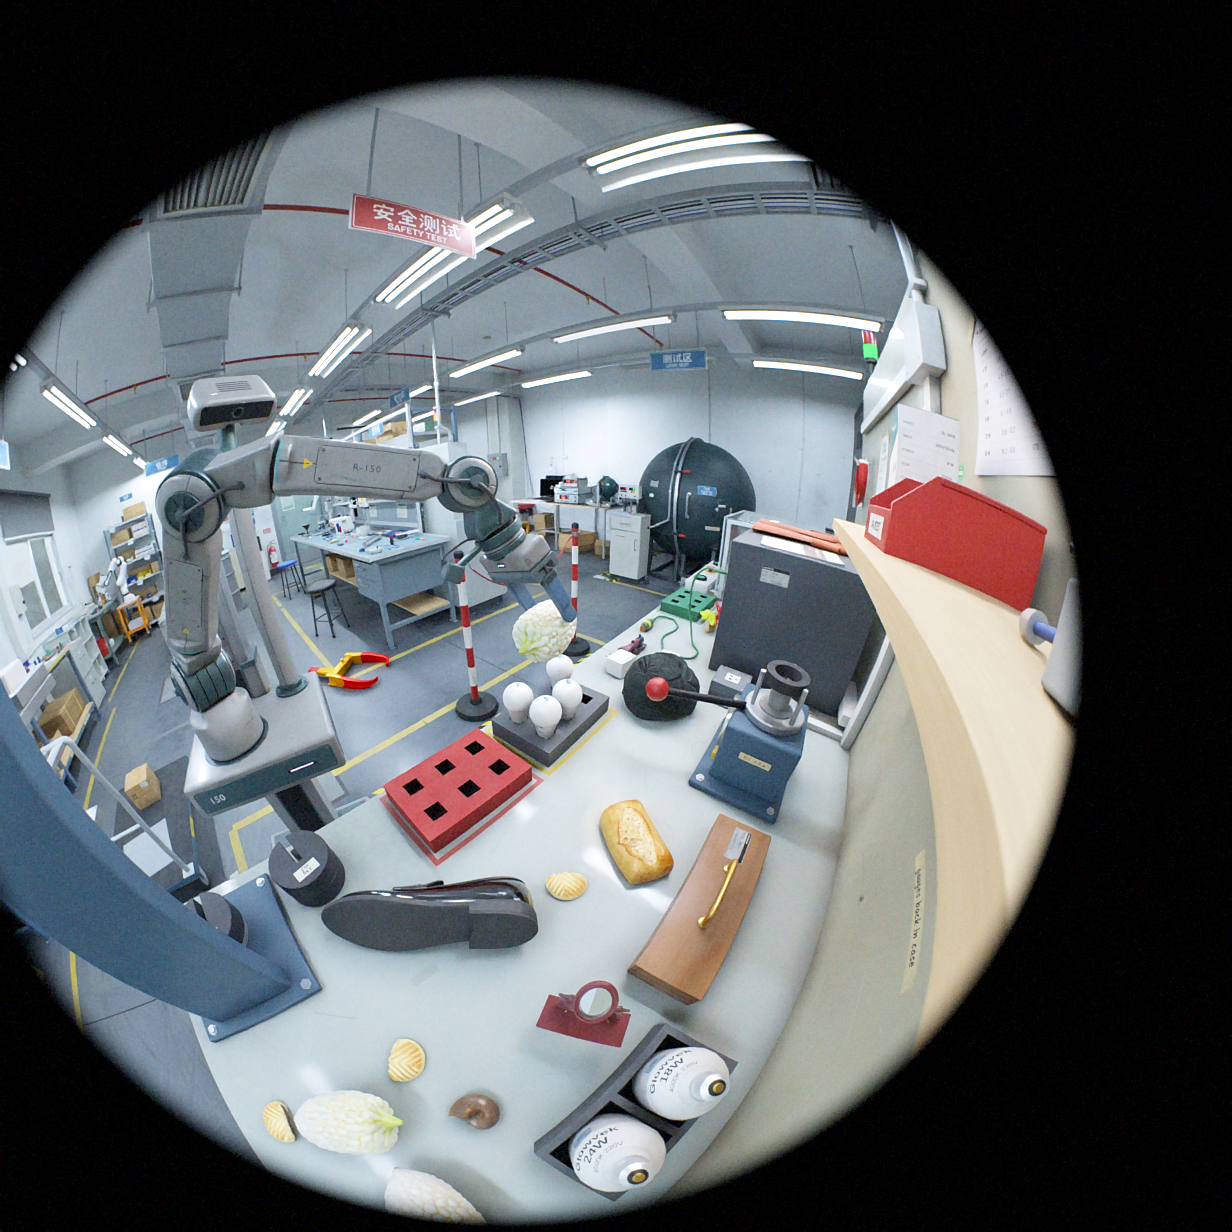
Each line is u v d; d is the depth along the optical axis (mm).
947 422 128
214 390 380
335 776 1613
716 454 3062
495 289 2298
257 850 1180
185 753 1675
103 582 2946
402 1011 269
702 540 3395
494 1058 221
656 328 3027
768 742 452
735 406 3479
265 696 733
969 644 53
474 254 872
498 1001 287
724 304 1430
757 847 382
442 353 4083
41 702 115
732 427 3656
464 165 671
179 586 350
